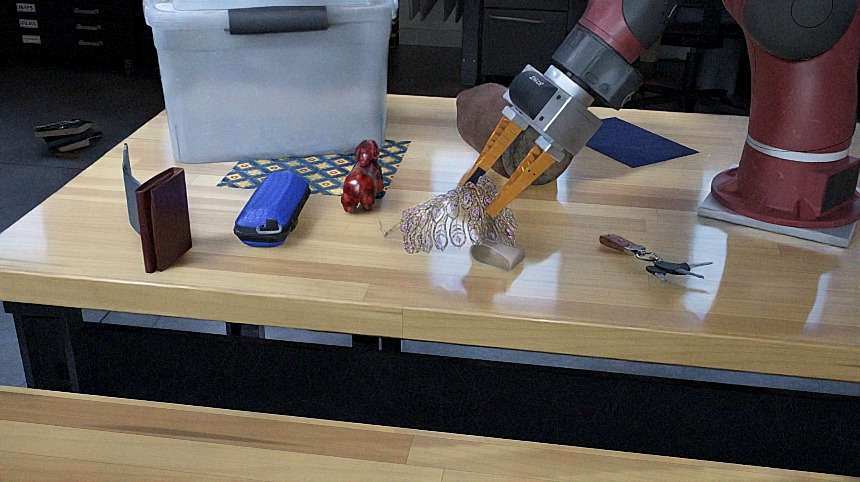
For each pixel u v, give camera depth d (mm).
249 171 1438
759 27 1051
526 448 849
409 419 1234
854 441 1150
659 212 1331
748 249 1229
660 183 1430
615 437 1199
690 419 1171
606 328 1049
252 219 1186
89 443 844
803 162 1258
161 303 1123
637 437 1194
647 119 1707
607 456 842
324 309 1093
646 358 1058
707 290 1126
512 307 1079
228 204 1327
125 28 4388
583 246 1227
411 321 1083
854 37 1216
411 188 1393
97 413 884
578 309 1078
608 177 1448
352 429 869
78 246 1199
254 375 1240
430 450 844
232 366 1239
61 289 1135
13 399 902
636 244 1201
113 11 4361
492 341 1078
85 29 4420
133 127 3875
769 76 1257
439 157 1512
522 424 1211
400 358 1195
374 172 1320
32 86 4359
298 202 1254
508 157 1347
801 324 1058
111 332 1244
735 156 1542
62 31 4441
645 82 4621
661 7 1097
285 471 815
